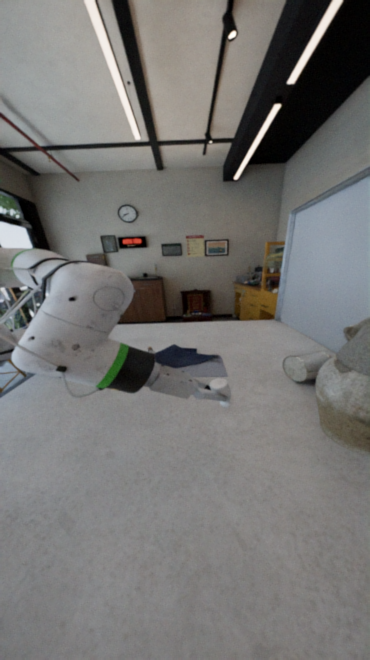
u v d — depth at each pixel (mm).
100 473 459
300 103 2065
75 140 2501
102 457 499
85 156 2853
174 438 546
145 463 479
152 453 504
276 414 619
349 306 916
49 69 1622
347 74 1767
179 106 2042
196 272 4013
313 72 1736
